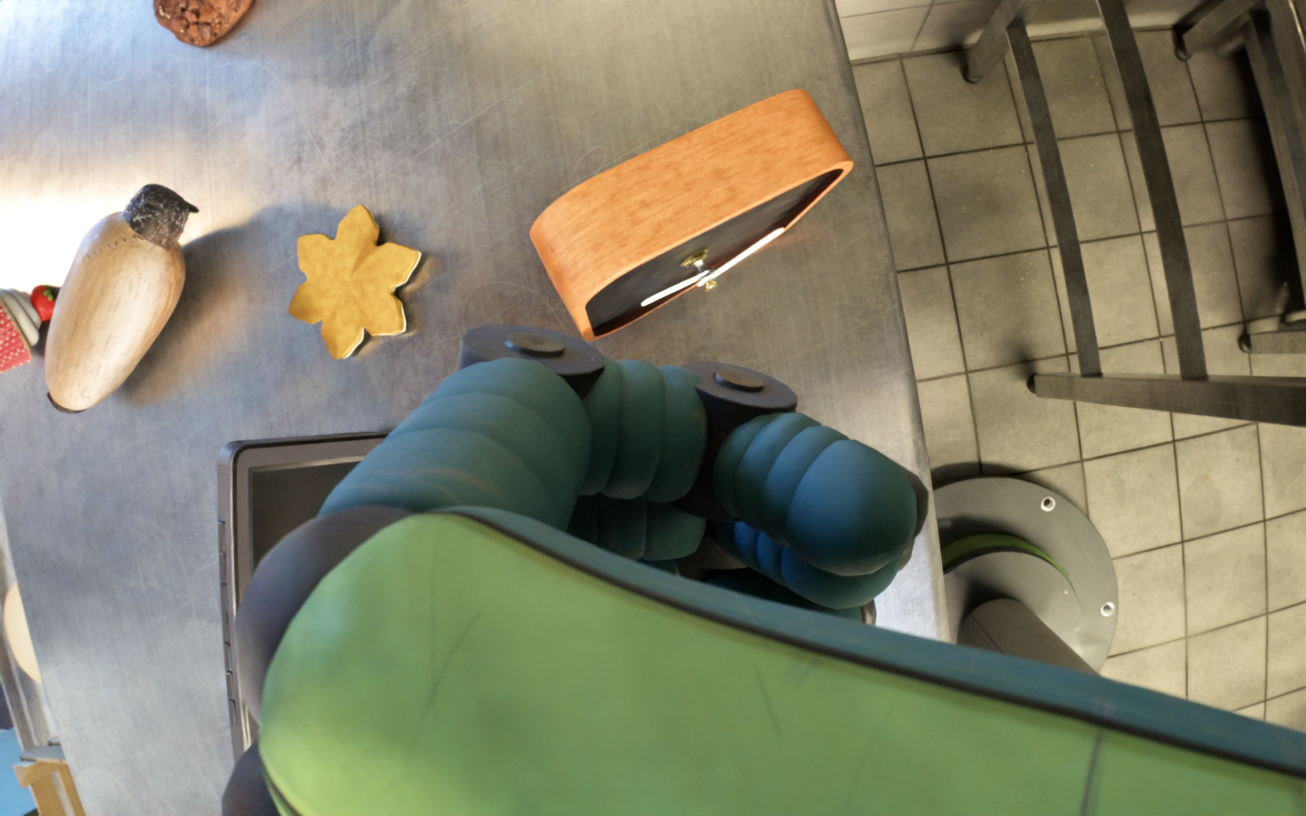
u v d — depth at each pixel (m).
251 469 0.334
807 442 0.067
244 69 0.441
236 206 0.444
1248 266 1.231
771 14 0.393
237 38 0.441
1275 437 1.232
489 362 0.064
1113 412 1.284
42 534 0.480
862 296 0.392
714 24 0.398
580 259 0.280
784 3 0.392
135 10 0.455
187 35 0.437
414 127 0.424
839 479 0.064
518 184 0.416
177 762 0.468
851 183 0.391
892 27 1.196
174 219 0.402
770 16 0.393
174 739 0.468
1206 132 1.234
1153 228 1.260
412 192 0.426
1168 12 1.175
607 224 0.275
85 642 0.477
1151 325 1.267
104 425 0.466
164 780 0.472
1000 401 1.315
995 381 1.316
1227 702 1.256
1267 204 1.219
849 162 0.302
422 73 0.423
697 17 0.399
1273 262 1.222
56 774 0.705
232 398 0.448
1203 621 1.264
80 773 0.487
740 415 0.071
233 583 0.327
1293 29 0.425
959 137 1.309
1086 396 1.038
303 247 0.423
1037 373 1.304
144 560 0.464
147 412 0.459
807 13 0.390
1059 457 1.302
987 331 1.315
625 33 0.405
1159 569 1.277
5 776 1.261
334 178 0.433
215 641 0.457
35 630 0.487
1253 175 1.221
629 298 0.358
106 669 0.475
